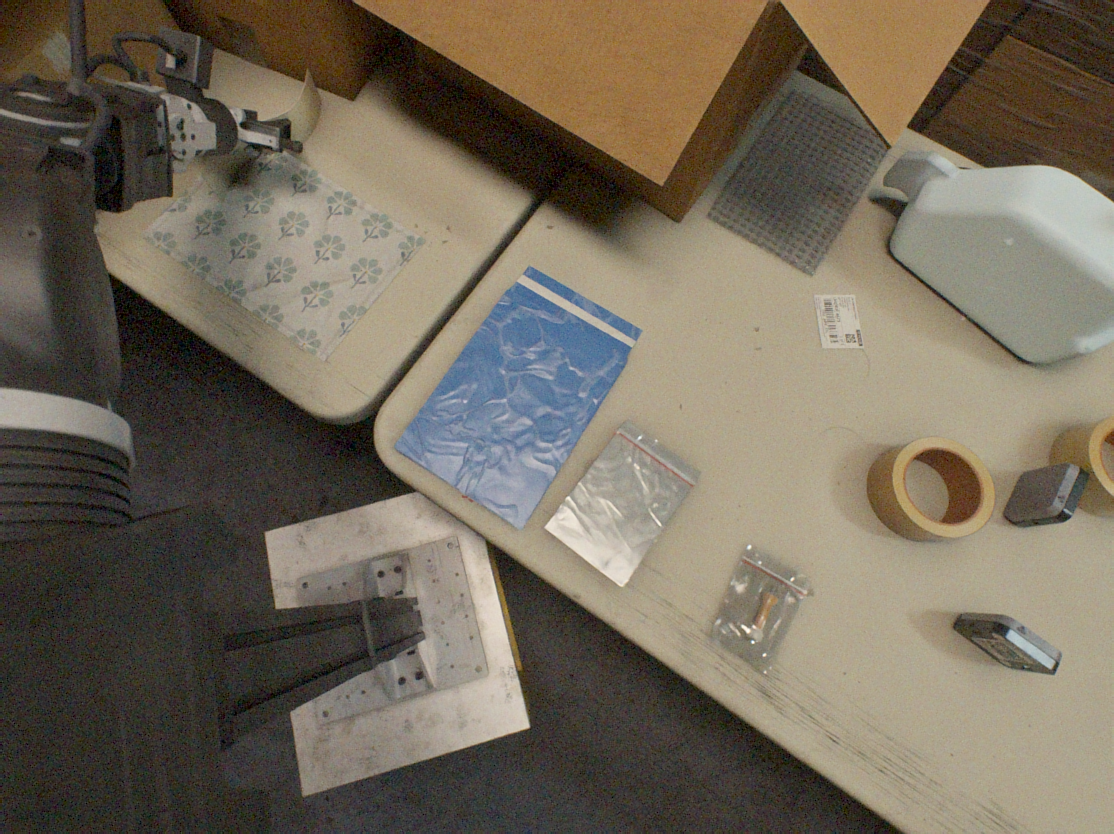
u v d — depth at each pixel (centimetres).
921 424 66.9
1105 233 56.8
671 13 48.4
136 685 18.7
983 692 59.1
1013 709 58.7
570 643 129.1
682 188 68.3
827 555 62.7
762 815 120.5
